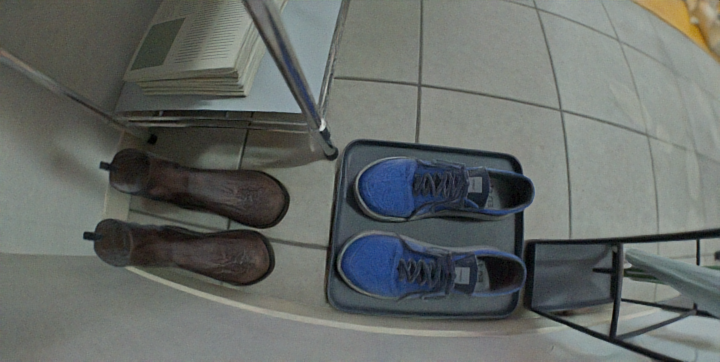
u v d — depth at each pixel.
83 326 0.127
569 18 0.497
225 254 0.345
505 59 0.462
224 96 0.318
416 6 0.494
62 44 0.208
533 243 0.363
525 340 0.278
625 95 0.448
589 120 0.433
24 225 0.181
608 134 0.426
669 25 0.531
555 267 0.372
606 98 0.445
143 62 0.265
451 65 0.458
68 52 0.224
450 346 0.271
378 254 0.338
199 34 0.269
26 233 0.184
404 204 0.353
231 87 0.297
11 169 0.159
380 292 0.336
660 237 0.145
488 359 0.231
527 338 0.284
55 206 0.241
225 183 0.356
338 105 0.442
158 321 0.202
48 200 0.227
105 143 0.343
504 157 0.408
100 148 0.333
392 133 0.429
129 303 0.213
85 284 0.203
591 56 0.471
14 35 0.125
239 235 0.367
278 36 0.153
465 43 0.471
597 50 0.476
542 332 0.299
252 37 0.287
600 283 0.360
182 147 0.433
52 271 0.183
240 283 0.359
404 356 0.241
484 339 0.292
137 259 0.254
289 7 0.352
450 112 0.437
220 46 0.262
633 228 0.382
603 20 0.504
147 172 0.337
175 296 0.288
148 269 0.344
